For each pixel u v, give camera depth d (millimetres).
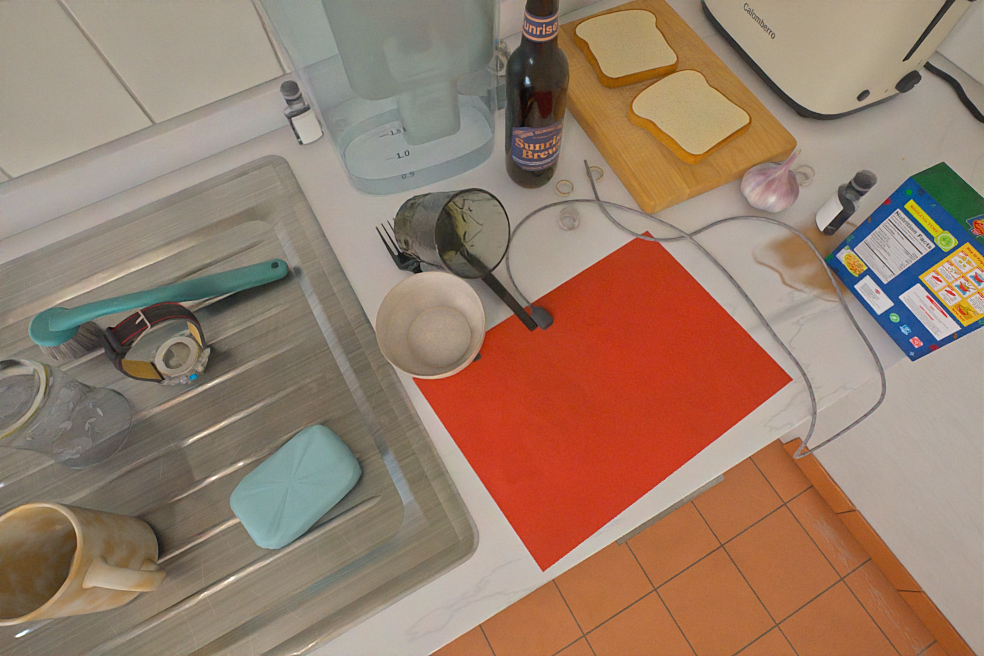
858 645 1194
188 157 613
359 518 461
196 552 452
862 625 1210
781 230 569
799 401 492
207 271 566
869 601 1229
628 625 1219
